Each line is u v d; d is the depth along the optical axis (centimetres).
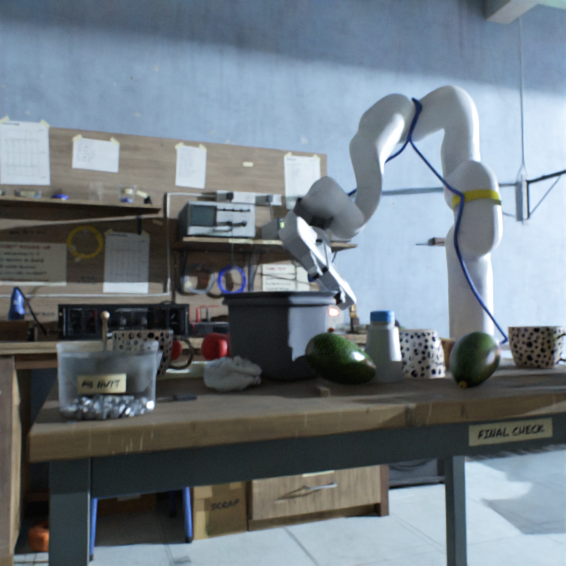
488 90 374.2
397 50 350.6
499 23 380.4
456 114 117.4
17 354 203.1
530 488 288.6
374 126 112.9
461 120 118.1
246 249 295.2
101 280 280.3
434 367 88.5
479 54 373.1
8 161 268.1
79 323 212.5
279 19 323.5
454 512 132.2
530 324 376.8
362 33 342.4
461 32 368.8
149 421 54.8
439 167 357.3
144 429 53.3
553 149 391.7
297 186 320.1
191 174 298.9
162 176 293.5
